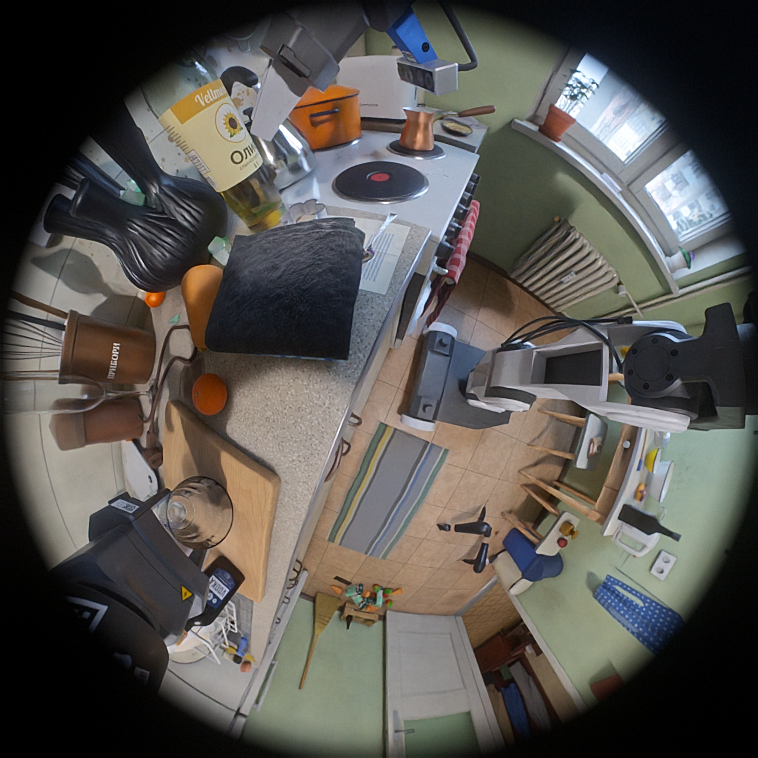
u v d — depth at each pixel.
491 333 1.055
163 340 0.176
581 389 0.194
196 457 0.148
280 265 0.116
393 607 0.956
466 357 0.875
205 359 0.175
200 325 0.145
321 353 0.126
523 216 0.563
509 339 0.382
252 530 0.146
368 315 0.179
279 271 0.116
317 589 0.960
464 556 0.990
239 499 0.148
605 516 0.315
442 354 0.852
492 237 0.813
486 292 1.067
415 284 0.367
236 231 0.184
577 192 0.269
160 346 0.175
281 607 0.537
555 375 0.286
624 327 0.127
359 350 0.177
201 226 0.117
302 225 0.122
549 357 0.310
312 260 0.116
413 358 1.044
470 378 0.748
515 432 1.032
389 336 0.690
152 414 0.152
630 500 0.276
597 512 0.358
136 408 0.155
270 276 0.116
